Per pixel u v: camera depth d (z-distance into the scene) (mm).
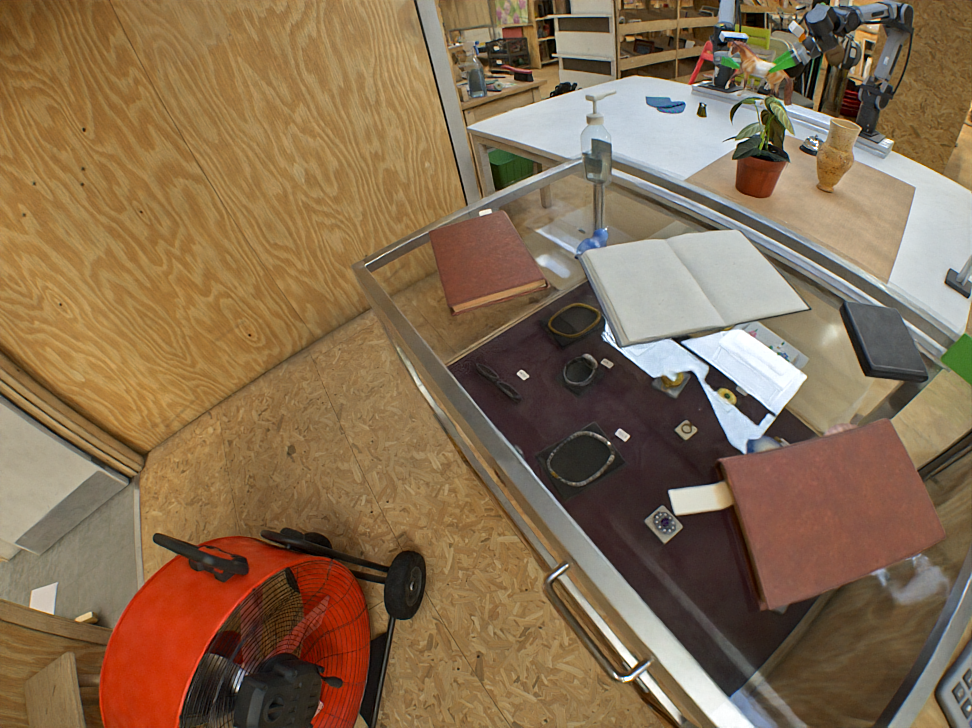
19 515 1178
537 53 5101
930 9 811
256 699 487
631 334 414
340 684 756
